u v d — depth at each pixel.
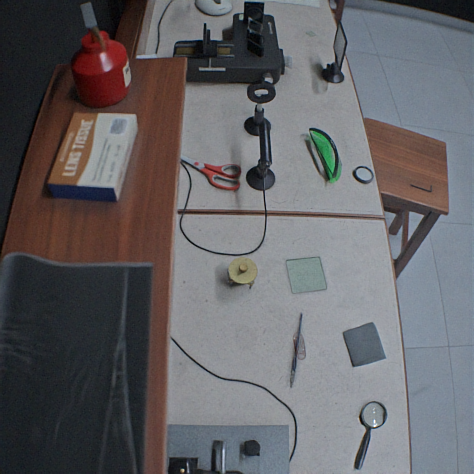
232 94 1.304
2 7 0.490
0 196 0.576
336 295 1.056
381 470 0.897
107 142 0.555
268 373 0.985
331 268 1.083
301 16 1.486
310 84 1.330
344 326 1.026
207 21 1.460
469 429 1.738
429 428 1.749
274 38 1.320
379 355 0.994
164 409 0.460
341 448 0.919
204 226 1.124
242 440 0.799
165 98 0.625
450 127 2.412
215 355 1.000
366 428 0.935
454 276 2.026
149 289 0.507
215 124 1.254
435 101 2.496
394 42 2.724
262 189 1.162
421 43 2.746
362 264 1.088
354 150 1.226
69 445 0.435
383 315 1.037
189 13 1.482
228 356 0.999
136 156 0.583
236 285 1.064
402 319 1.941
